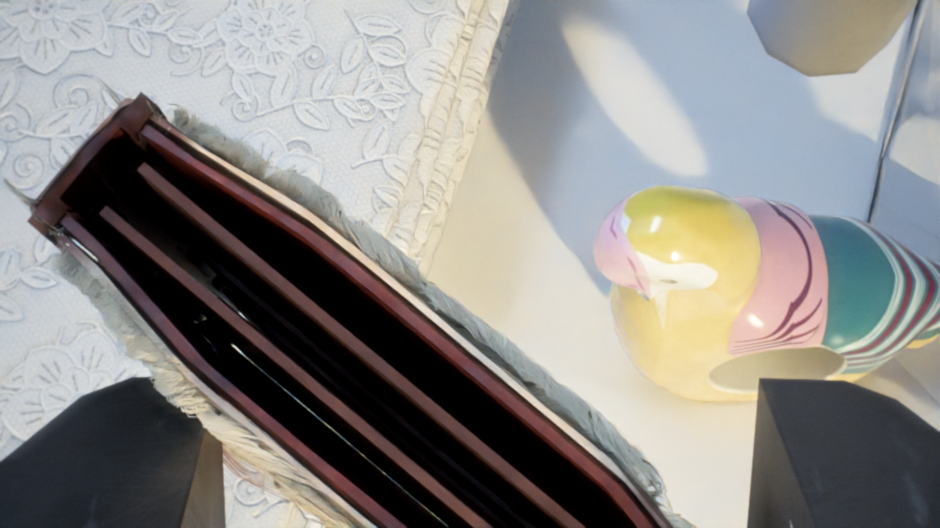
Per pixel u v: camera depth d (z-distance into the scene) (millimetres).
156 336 198
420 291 197
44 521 178
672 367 461
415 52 432
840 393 207
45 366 399
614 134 526
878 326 457
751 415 497
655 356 457
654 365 462
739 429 495
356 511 194
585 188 519
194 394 202
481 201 516
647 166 522
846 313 454
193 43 430
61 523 177
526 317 504
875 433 198
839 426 199
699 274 422
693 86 533
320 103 426
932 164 525
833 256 458
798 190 522
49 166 416
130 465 188
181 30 431
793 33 58
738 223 428
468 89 443
